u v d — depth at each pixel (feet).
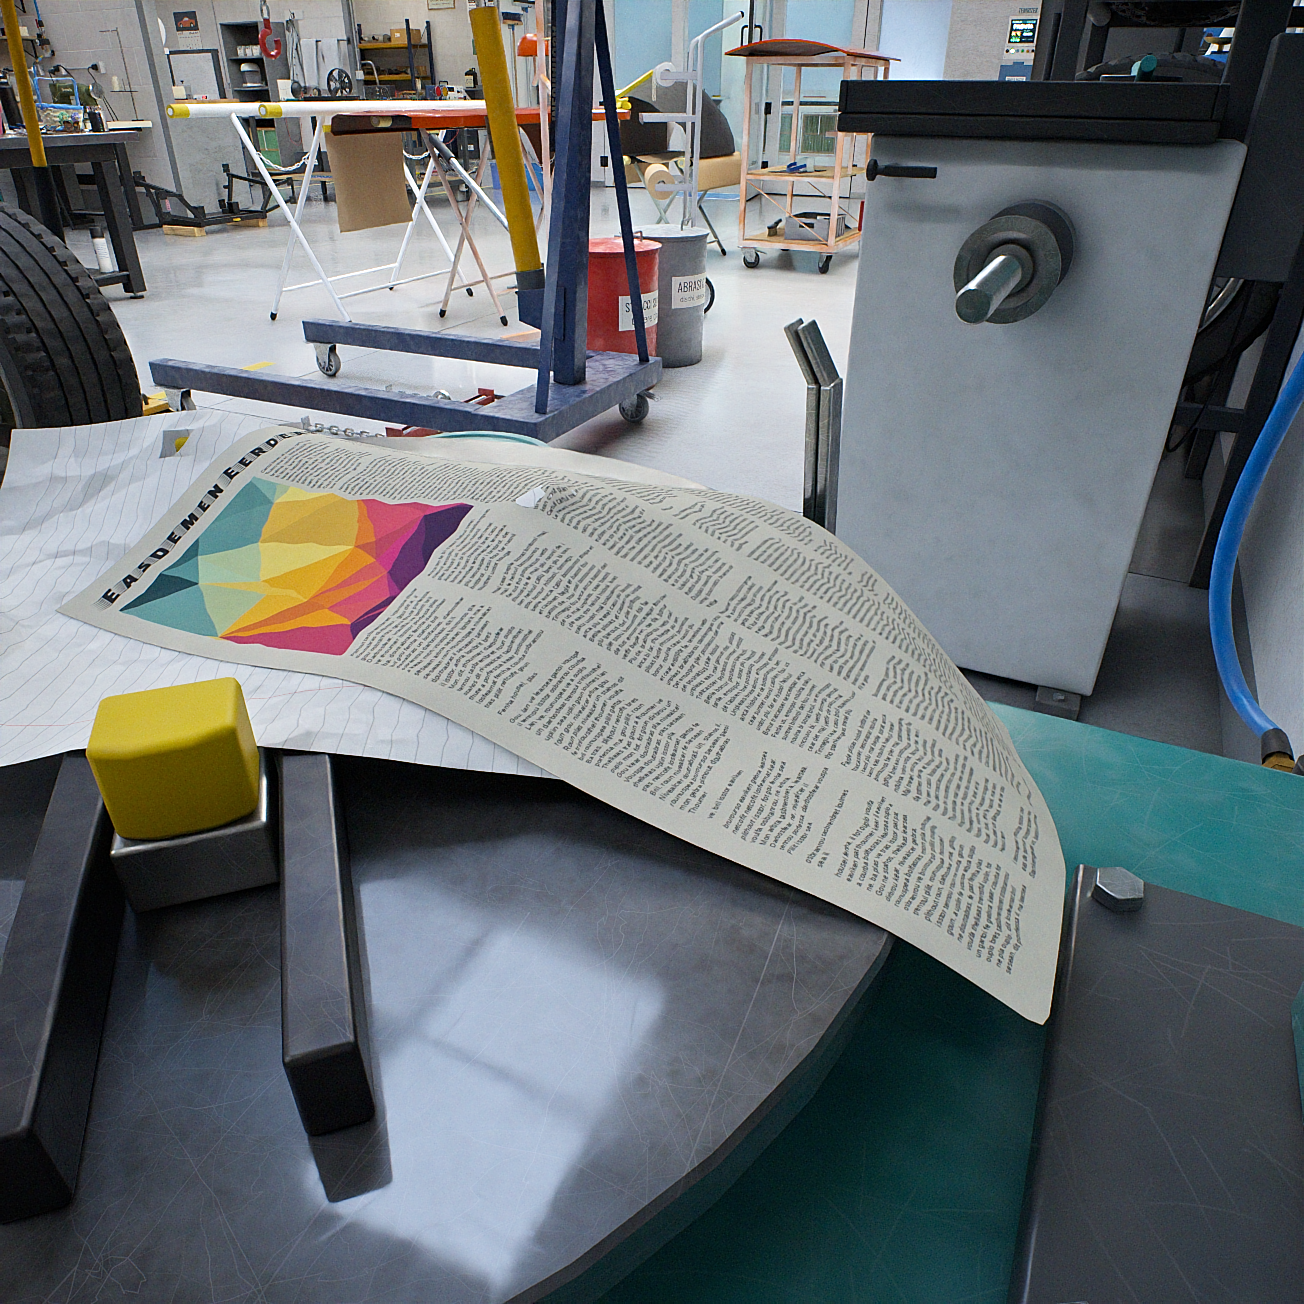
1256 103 3.842
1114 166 3.961
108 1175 0.661
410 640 1.093
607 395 8.582
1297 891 1.258
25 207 15.797
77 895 0.773
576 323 8.262
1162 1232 0.814
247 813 0.863
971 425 4.731
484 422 7.819
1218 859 1.312
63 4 22.845
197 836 0.847
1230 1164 0.867
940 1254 0.862
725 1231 0.880
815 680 1.141
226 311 14.746
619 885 0.912
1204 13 5.859
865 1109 0.988
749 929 0.864
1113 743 1.548
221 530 1.373
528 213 8.044
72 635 1.241
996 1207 0.899
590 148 7.649
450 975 0.817
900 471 5.006
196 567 1.329
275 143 38.625
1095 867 1.209
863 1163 0.937
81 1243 0.621
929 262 4.463
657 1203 0.651
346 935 0.741
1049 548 4.845
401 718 1.000
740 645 1.159
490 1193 0.654
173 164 23.648
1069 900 1.185
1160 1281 0.780
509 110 7.675
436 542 1.231
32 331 5.472
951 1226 0.884
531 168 14.802
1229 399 7.833
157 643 1.216
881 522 5.189
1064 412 4.508
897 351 4.723
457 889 0.906
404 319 14.157
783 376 11.316
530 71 32.528
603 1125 0.698
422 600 1.149
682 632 1.152
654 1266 0.853
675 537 1.286
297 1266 0.611
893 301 4.619
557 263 7.434
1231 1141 0.886
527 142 33.632
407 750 0.963
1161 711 5.195
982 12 27.186
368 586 1.203
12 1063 0.636
